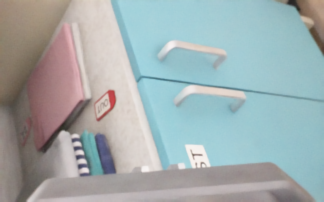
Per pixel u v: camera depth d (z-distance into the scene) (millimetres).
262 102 824
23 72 1025
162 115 676
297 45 1016
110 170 705
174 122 680
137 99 699
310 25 1175
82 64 817
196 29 850
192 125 696
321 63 1025
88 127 799
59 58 853
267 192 173
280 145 778
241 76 837
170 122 676
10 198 976
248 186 175
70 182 191
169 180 184
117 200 174
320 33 1161
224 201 167
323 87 967
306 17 1198
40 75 914
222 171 190
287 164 759
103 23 788
